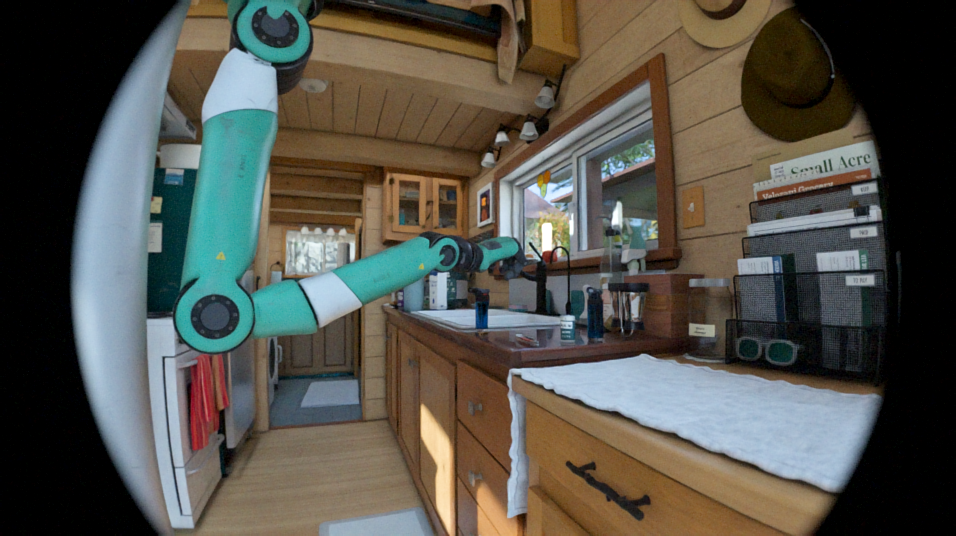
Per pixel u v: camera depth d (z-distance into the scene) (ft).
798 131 2.352
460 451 3.488
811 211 2.155
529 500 2.052
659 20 3.556
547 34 4.738
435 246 2.110
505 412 2.549
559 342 2.672
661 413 1.425
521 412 2.240
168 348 4.171
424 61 4.623
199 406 4.518
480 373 3.013
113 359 0.934
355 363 13.673
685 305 2.906
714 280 2.507
